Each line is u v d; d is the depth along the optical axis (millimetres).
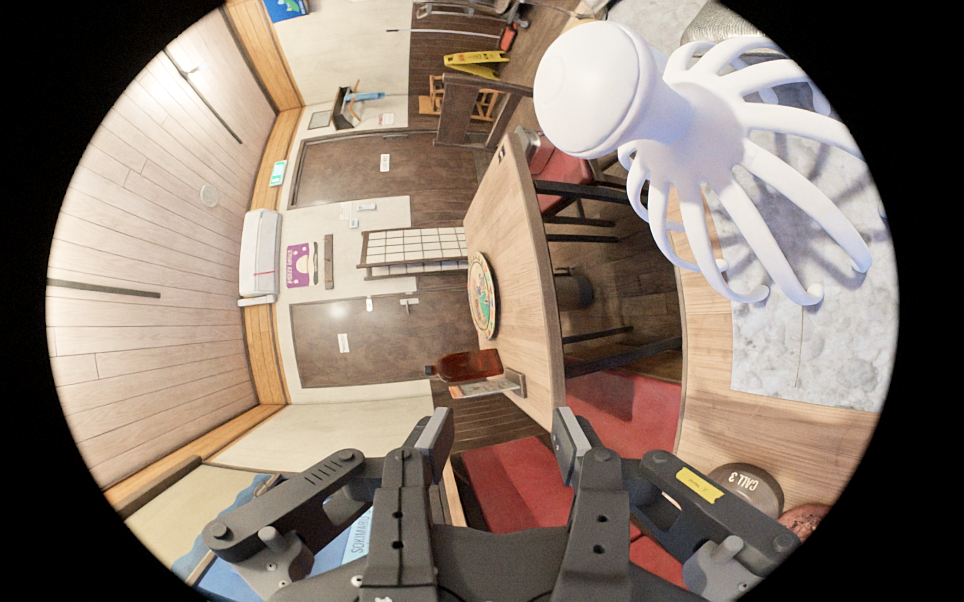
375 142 1973
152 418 528
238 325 1531
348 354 1784
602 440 629
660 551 234
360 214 1862
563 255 1497
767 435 77
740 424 101
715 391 128
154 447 461
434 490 729
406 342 1881
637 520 379
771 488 53
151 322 672
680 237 152
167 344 776
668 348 546
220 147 1050
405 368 1866
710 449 121
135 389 478
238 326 1529
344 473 56
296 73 1245
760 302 94
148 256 643
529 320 473
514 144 424
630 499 51
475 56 1417
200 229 1070
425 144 2072
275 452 867
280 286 1695
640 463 56
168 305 814
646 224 834
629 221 921
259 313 1640
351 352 1790
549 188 499
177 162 690
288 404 1663
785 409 69
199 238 1073
